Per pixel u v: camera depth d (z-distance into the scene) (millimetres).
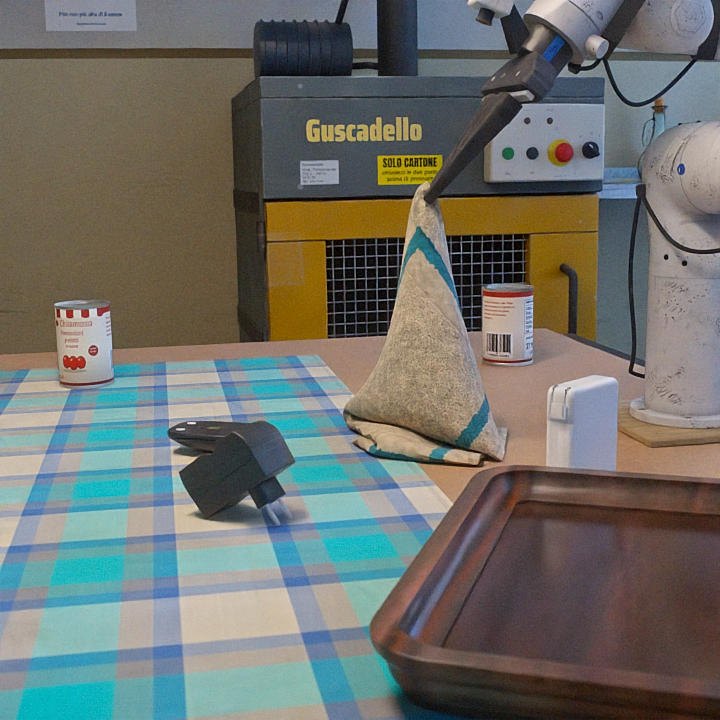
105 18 2414
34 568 739
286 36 2285
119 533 810
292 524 825
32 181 2441
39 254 2473
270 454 814
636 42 1046
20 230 2454
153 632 632
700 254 1055
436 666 505
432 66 2599
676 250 1064
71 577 721
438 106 2004
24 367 1537
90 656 601
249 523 829
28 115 2414
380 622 550
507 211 2069
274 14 2496
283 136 1950
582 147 2031
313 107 1953
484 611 611
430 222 1025
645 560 687
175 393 1330
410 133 2000
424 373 1010
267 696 552
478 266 2641
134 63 2446
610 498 804
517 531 747
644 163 1095
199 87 2487
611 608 612
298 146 1959
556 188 2083
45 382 1416
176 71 2469
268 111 1936
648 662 543
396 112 1988
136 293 2538
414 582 604
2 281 2465
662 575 661
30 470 989
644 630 582
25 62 2393
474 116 1037
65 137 2441
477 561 683
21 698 552
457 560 671
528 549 711
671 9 995
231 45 2486
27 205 2448
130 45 2437
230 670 582
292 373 1449
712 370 1074
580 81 2056
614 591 637
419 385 1013
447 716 528
